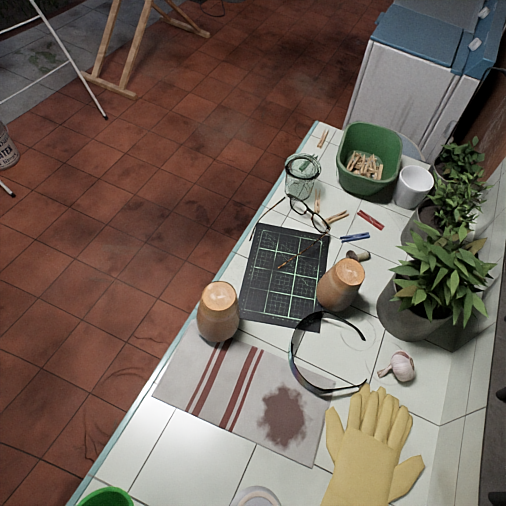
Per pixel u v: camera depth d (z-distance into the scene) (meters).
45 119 2.101
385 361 0.789
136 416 0.671
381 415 0.714
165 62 2.530
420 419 0.736
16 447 1.289
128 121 2.182
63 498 1.234
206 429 0.675
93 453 1.298
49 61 2.369
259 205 1.981
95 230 1.765
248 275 0.849
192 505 0.614
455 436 0.657
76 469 1.271
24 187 1.840
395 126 1.716
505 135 1.147
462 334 0.811
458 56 1.512
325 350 0.783
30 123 2.069
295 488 0.645
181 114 2.276
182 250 1.771
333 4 3.306
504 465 0.477
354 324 0.824
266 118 2.366
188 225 1.852
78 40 2.527
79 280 1.623
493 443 0.489
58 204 1.814
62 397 1.375
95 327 1.525
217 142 2.191
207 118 2.289
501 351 0.561
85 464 1.280
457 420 0.674
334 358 0.777
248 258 0.873
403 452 0.699
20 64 2.314
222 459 0.653
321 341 0.793
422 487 0.673
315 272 0.877
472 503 0.540
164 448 0.650
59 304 1.555
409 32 1.539
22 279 1.591
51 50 2.430
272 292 0.834
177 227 1.837
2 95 2.152
